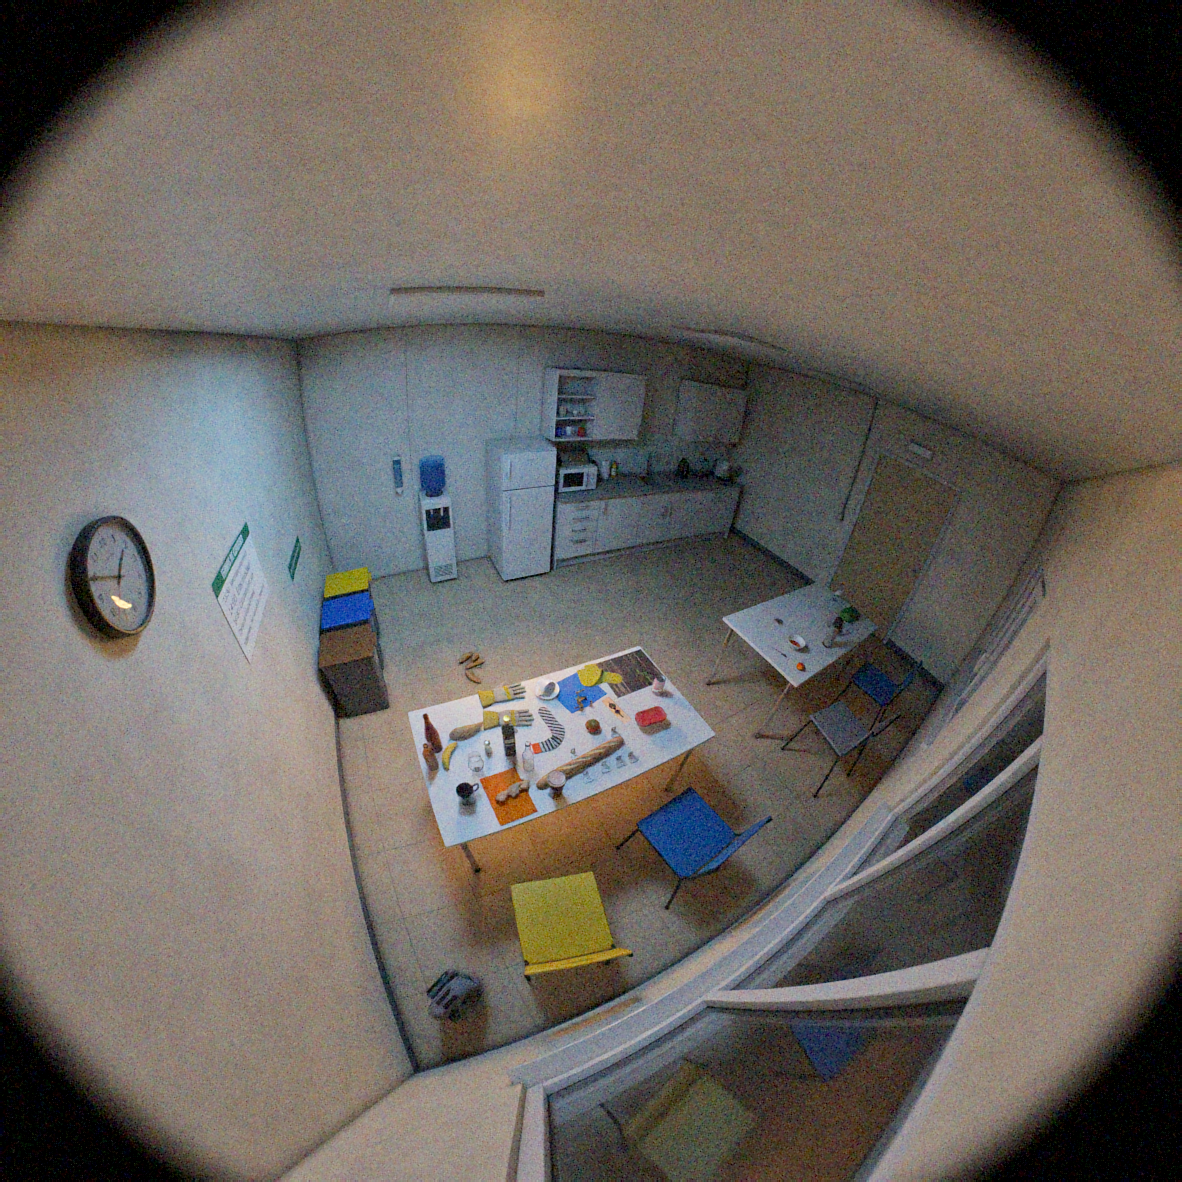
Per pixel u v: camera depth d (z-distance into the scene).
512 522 3.909
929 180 0.128
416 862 1.835
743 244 0.446
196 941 0.381
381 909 1.541
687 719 2.084
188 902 0.425
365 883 1.646
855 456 3.833
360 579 3.083
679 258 0.614
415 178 0.273
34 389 0.235
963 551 2.843
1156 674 0.160
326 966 0.820
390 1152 0.235
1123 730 0.178
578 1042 0.627
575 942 1.269
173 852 0.460
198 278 0.376
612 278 0.921
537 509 3.961
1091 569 0.520
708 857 1.639
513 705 2.075
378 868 1.745
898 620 3.711
